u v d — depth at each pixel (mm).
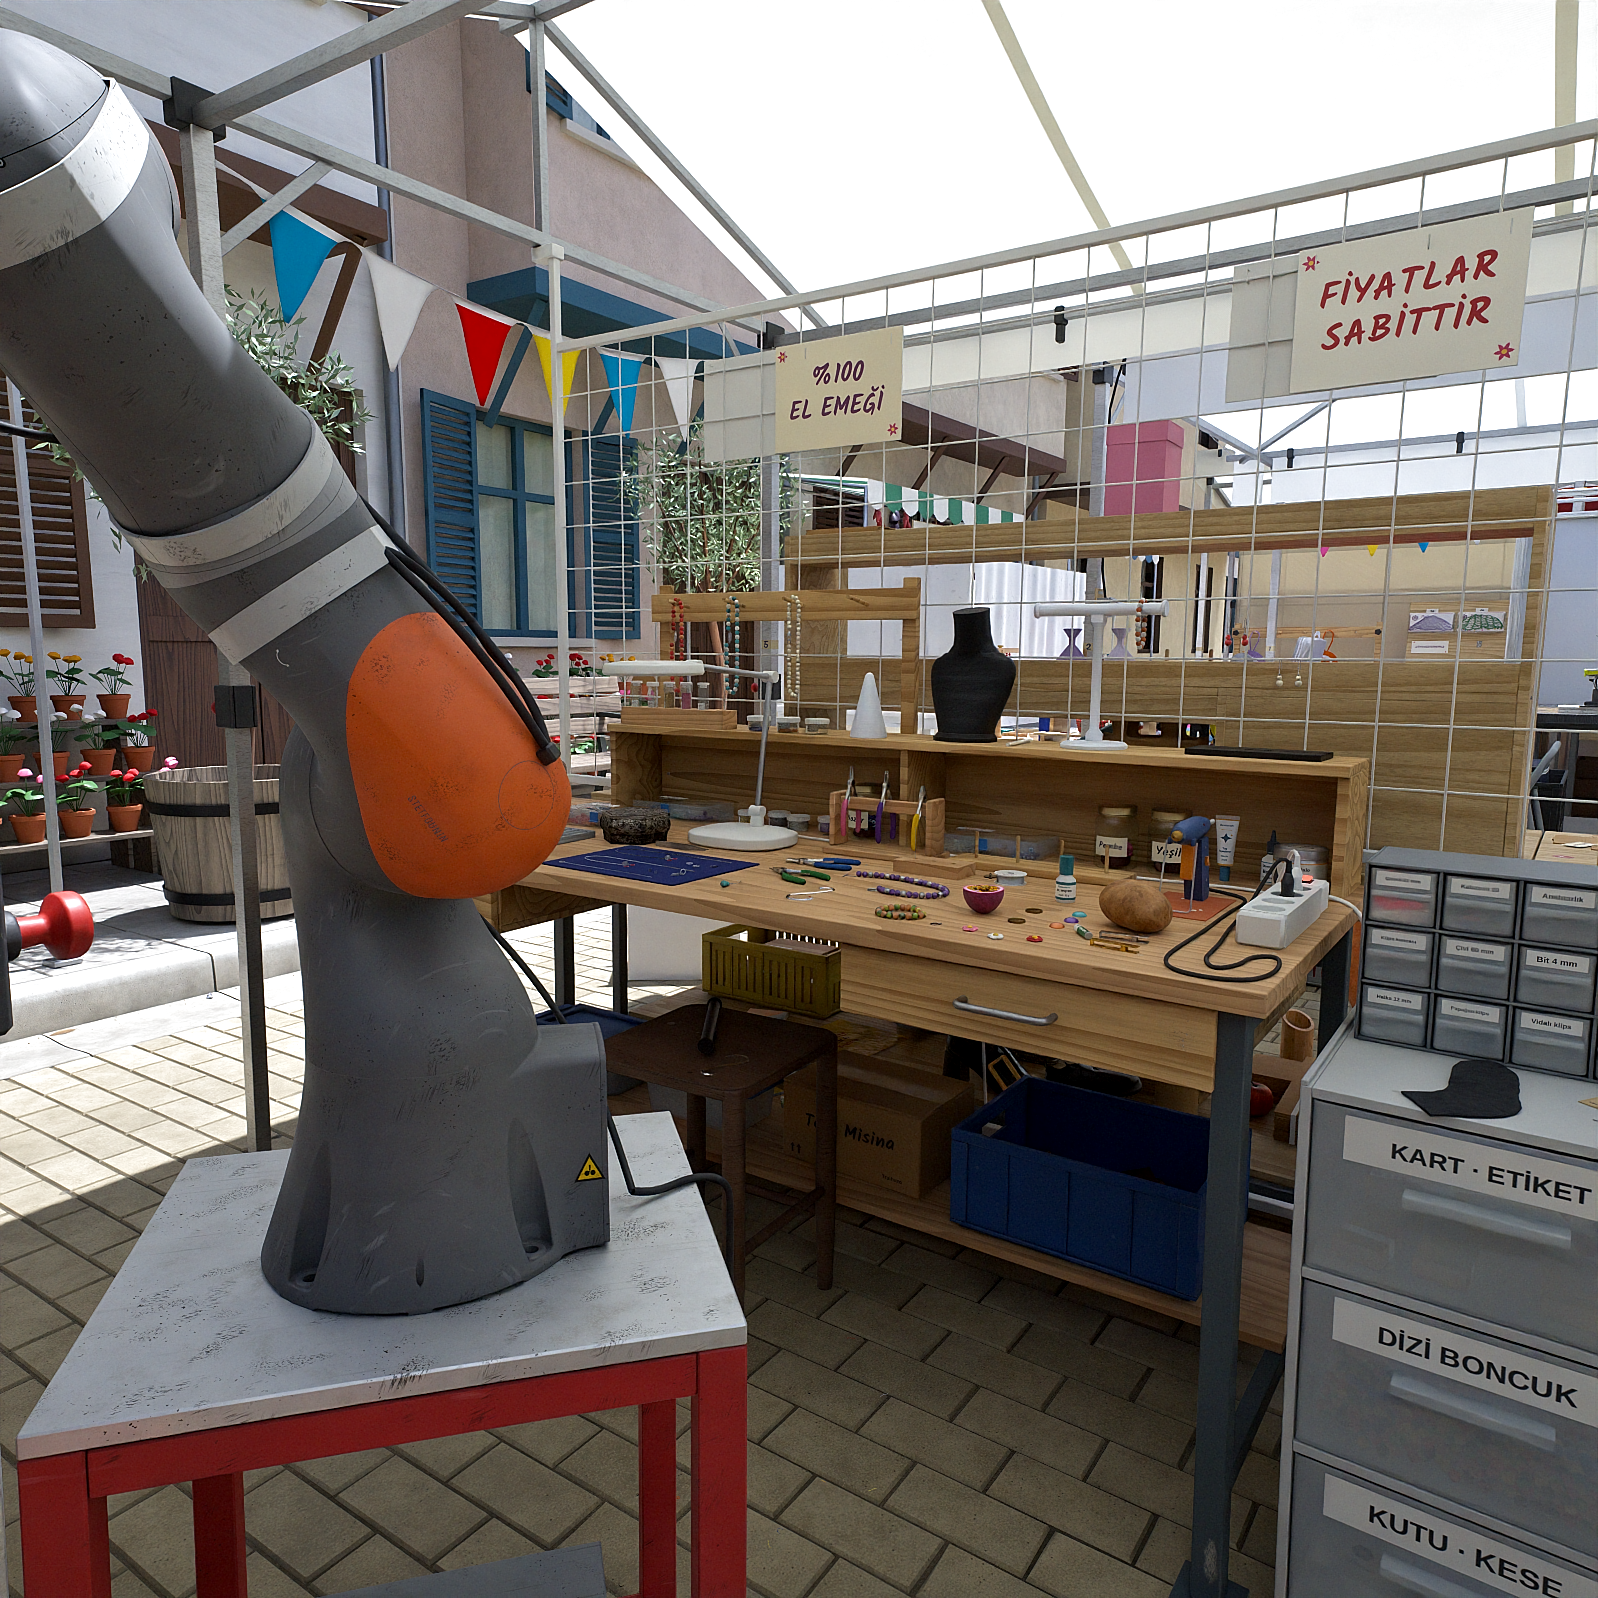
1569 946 1280
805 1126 2141
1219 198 2819
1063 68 2514
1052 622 5366
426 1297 807
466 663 781
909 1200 2004
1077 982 1351
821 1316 1938
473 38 6498
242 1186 995
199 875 4040
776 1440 1640
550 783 813
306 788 810
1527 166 2576
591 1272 859
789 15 2532
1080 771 2043
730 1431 803
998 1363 1818
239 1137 2634
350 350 6137
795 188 3074
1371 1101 1222
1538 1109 1204
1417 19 2258
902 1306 1977
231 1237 911
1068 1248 1801
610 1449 1620
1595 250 2681
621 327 7059
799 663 2291
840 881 1805
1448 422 5254
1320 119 2528
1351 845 1712
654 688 2830
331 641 734
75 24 4514
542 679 5813
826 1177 1980
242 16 5021
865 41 2555
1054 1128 2105
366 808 773
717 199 3191
